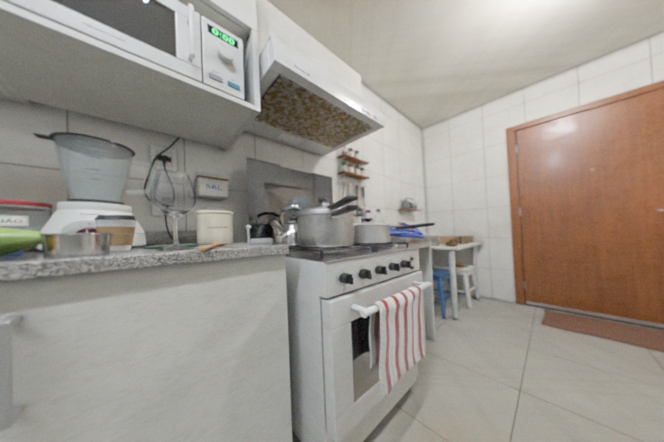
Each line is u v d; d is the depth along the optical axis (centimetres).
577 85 155.6
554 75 163.7
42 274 27.0
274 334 50.9
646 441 63.6
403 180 209.2
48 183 60.6
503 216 189.8
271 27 76.2
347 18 116.5
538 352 110.6
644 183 135.3
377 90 176.2
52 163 61.2
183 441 37.9
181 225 81.9
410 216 216.6
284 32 80.0
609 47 139.3
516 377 92.4
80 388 30.0
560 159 162.8
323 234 60.6
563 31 127.2
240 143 99.1
